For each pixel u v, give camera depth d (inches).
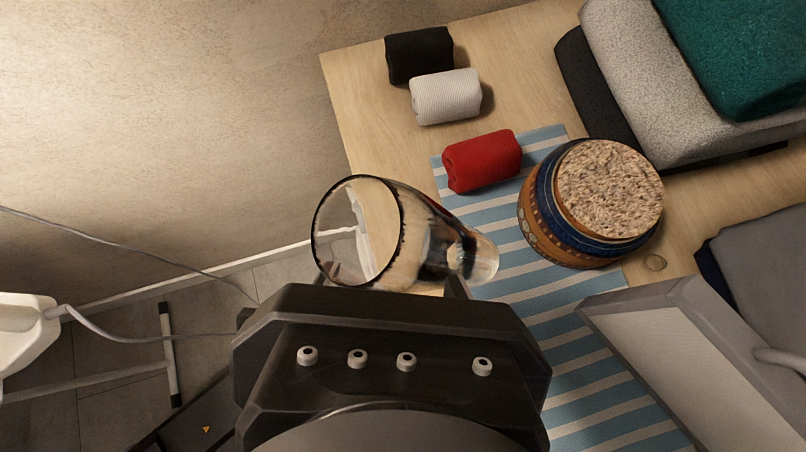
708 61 13.41
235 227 39.13
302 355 4.44
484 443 2.94
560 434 15.50
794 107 15.05
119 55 16.92
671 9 14.02
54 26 14.91
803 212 16.82
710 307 10.70
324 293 5.86
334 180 35.68
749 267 15.88
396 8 19.06
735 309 16.54
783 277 16.11
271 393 4.00
